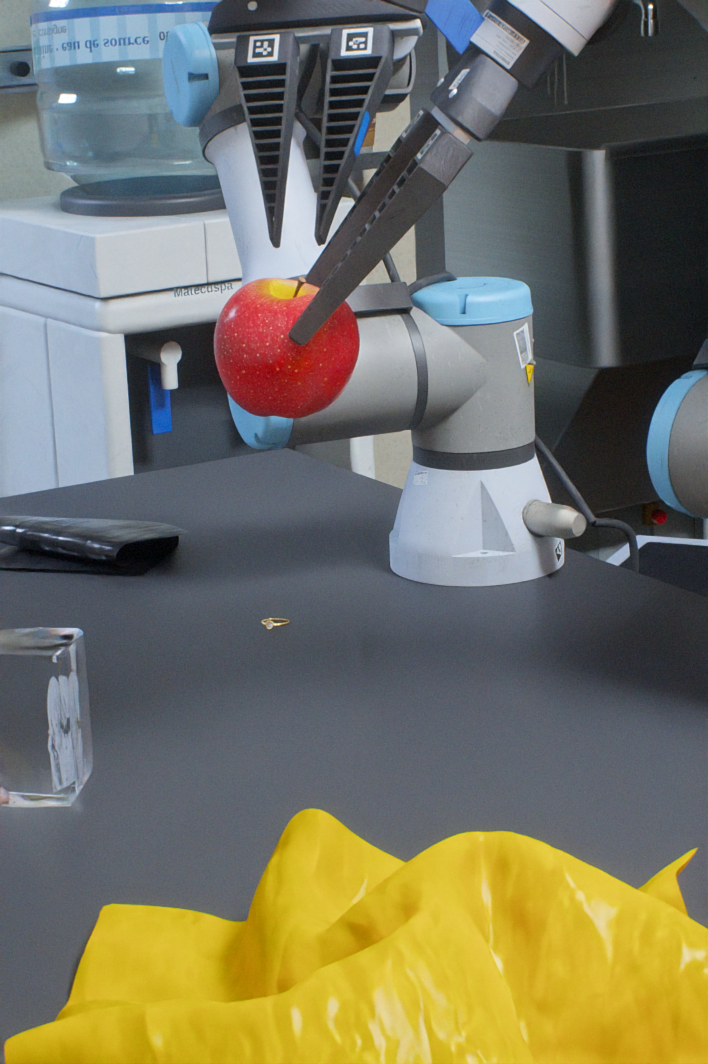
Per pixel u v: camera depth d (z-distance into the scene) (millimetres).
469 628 1672
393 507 1997
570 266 3299
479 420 1756
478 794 1373
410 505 1792
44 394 2434
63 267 2346
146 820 1357
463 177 3451
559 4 1320
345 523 1955
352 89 1451
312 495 2048
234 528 1955
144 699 1557
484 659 1605
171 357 2397
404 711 1513
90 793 1401
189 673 1604
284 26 1479
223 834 1332
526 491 1778
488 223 3432
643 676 1558
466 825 1329
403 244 2884
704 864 1264
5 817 1371
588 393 3460
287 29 1480
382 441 2923
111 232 2291
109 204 2393
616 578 1772
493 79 1314
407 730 1480
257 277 1735
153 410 2431
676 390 1479
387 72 1459
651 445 1478
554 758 1423
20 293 2440
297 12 1472
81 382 2358
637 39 3758
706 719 1475
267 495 2054
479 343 1741
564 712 1499
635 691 1530
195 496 2062
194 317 2354
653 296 3331
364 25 1468
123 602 1769
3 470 2552
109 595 1788
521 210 3357
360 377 1712
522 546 1769
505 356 1750
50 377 2420
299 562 1851
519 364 1760
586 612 1696
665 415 1474
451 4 1335
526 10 1321
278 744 1466
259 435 1713
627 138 3764
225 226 2351
